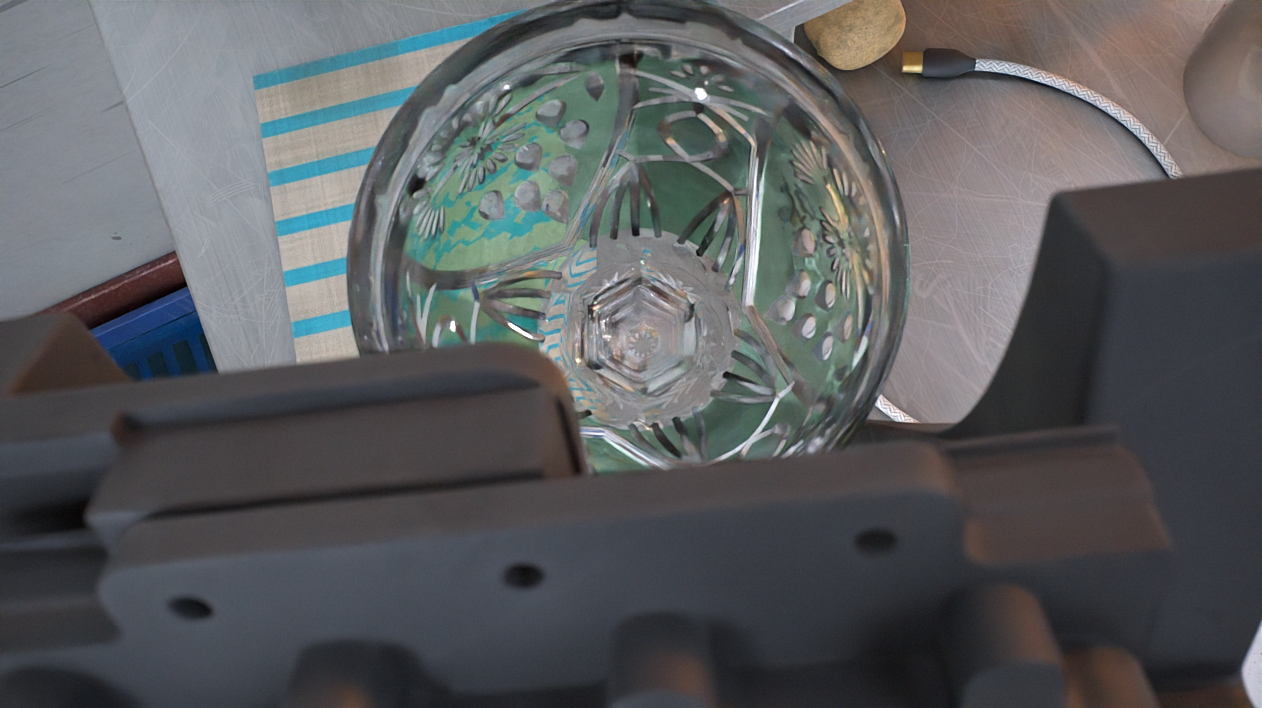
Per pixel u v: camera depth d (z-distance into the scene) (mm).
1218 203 72
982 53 565
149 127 611
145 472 67
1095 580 60
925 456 57
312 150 595
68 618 66
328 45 606
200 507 64
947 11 570
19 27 858
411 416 67
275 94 602
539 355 70
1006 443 66
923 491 55
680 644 60
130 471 67
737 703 64
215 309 592
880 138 564
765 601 61
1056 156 553
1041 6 564
